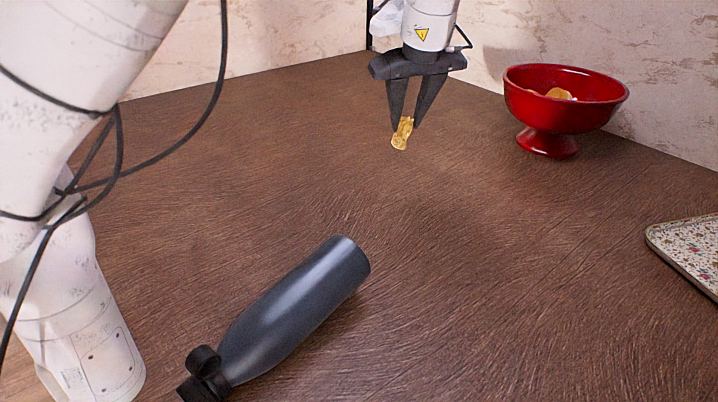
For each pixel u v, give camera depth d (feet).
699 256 2.350
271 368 1.687
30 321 1.244
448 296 2.102
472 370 1.761
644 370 1.757
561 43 3.774
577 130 3.008
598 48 3.542
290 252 2.359
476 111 4.054
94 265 1.371
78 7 0.772
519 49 4.116
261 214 2.648
